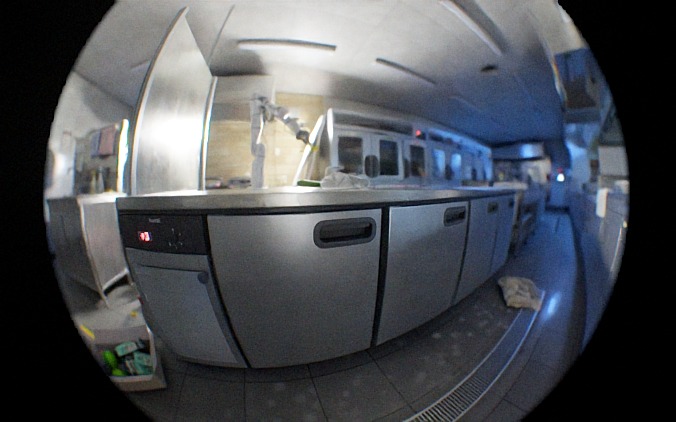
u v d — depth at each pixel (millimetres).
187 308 352
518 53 940
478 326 613
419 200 583
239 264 414
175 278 345
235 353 397
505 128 3569
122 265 625
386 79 2535
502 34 819
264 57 1847
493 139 4861
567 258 695
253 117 1164
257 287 431
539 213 1892
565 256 749
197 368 356
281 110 1101
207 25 967
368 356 607
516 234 1308
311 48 1728
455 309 836
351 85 2811
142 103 328
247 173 2839
